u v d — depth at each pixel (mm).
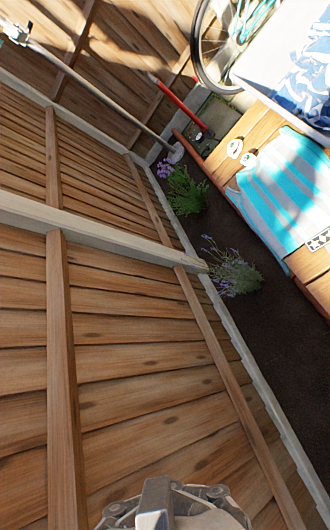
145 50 1639
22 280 666
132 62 1664
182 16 1568
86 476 466
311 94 527
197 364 884
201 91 1933
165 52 1682
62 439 460
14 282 645
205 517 119
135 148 2140
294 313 1050
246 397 949
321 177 493
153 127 2055
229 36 1732
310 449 900
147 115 1941
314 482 834
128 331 783
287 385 1010
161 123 2049
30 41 1222
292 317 1050
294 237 514
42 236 828
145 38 1586
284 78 621
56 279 703
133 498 157
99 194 1298
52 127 1408
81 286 780
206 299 1281
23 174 981
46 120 1483
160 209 1757
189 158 1845
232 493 641
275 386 1041
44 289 689
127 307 853
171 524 104
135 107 1884
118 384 643
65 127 1647
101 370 631
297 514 686
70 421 478
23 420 463
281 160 579
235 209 1368
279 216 548
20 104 1418
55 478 425
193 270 1383
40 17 1370
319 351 948
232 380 914
